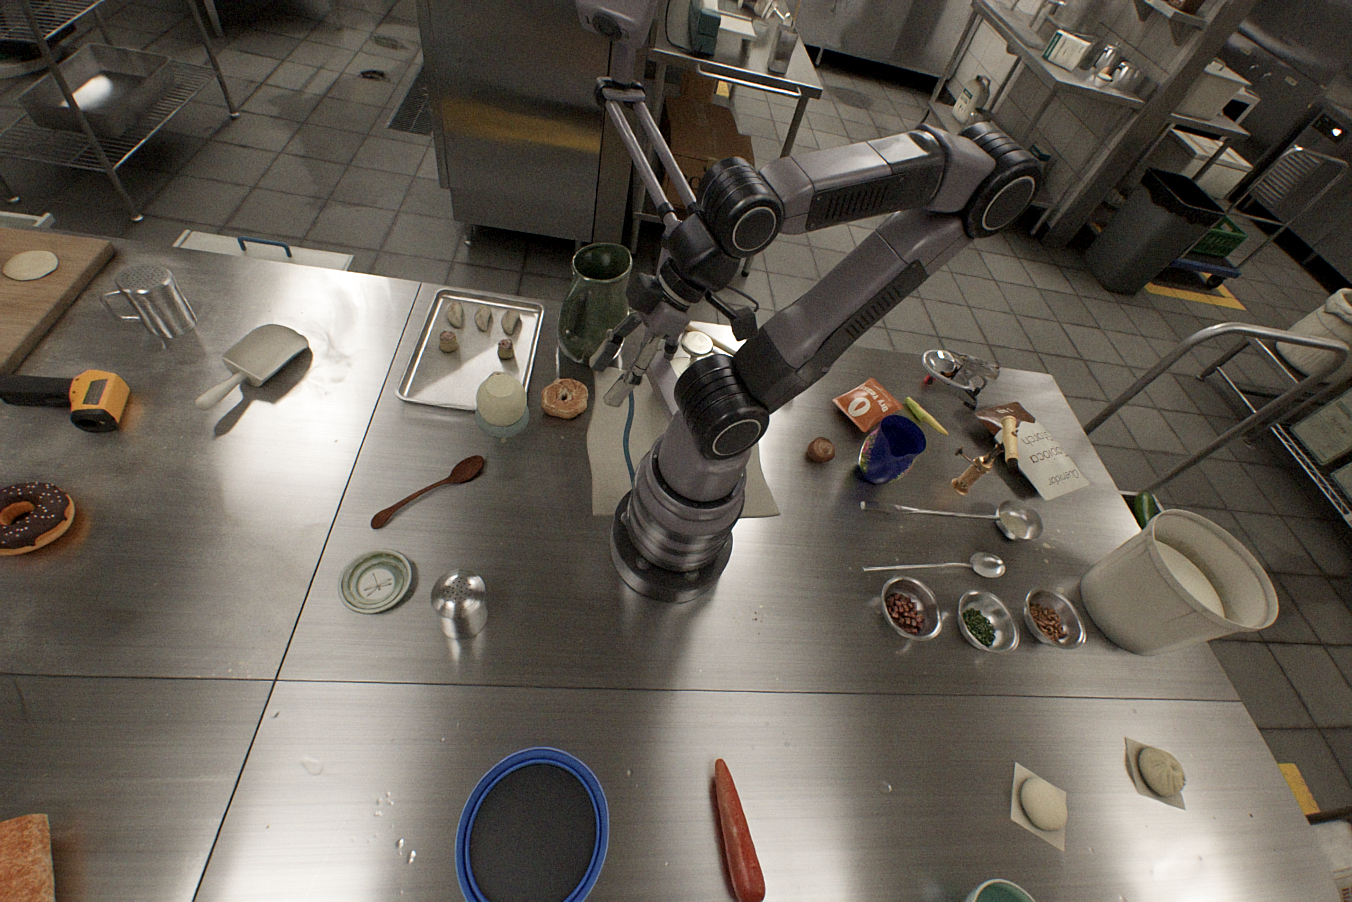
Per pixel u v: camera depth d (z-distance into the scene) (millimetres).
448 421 1025
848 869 745
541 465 1012
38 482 784
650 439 1097
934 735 874
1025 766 875
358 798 682
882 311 624
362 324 1116
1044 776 872
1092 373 3027
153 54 2399
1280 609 2300
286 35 3334
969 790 836
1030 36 3427
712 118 2786
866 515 1100
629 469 1046
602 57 1983
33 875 552
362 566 831
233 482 876
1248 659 2115
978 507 1174
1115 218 3575
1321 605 2363
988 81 3972
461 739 740
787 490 1095
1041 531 1118
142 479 850
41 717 664
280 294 1117
